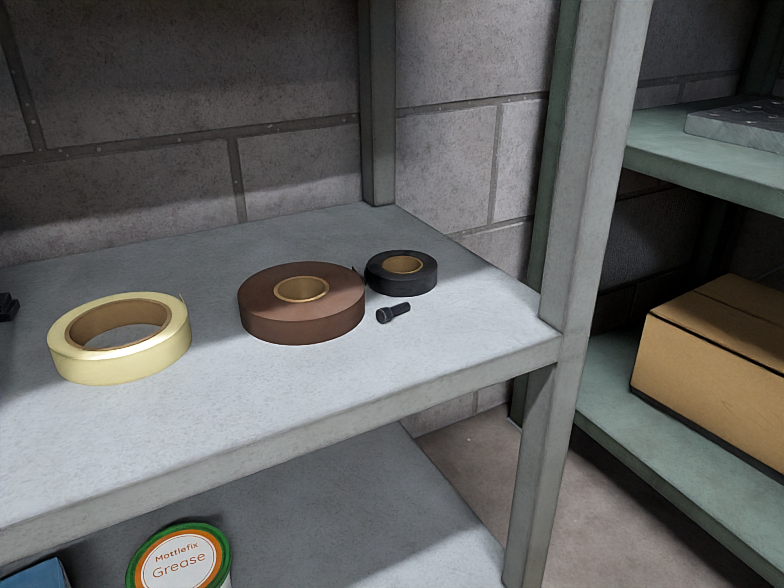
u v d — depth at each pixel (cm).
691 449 89.5
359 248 67.8
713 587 84.7
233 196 74.3
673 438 91.6
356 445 93.5
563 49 81.9
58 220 65.9
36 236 65.5
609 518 95.4
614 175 45.8
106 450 39.3
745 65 111.3
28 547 35.3
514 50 85.0
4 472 37.7
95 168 65.4
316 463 90.1
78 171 64.8
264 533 78.9
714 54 105.4
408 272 58.0
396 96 79.1
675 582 85.4
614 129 43.6
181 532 67.8
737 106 85.0
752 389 81.6
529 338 51.0
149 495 37.9
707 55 104.7
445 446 110.1
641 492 100.1
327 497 84.2
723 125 77.0
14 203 63.1
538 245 96.3
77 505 35.7
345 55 73.5
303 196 78.9
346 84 75.2
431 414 110.7
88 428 41.3
